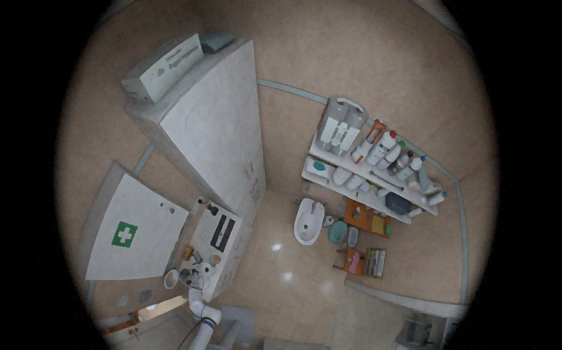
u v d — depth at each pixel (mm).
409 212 857
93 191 295
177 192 871
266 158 1510
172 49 317
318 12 384
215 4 444
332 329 1402
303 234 1741
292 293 1651
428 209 663
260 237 1971
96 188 309
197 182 794
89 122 231
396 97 493
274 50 593
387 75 447
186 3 393
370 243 1509
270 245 1928
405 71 386
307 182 1405
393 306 1436
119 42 228
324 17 392
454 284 334
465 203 431
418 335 1011
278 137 1153
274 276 1748
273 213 2123
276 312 1534
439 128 439
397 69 402
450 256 444
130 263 408
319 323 1454
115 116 338
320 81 639
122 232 367
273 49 590
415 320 1202
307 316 1507
